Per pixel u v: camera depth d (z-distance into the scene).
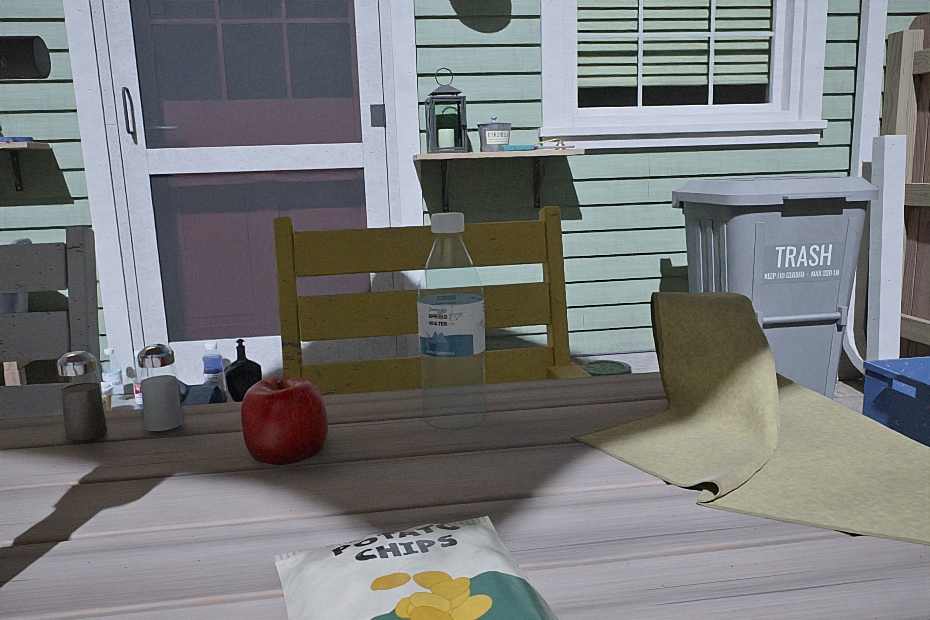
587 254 2.916
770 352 0.661
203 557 0.482
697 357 0.697
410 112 2.706
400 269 1.142
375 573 0.371
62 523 0.537
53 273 1.059
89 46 2.517
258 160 2.675
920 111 2.885
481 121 2.762
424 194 2.789
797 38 2.879
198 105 2.622
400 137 2.718
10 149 2.496
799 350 2.298
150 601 0.434
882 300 2.840
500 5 2.693
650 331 3.025
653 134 2.848
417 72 2.695
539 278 2.908
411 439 0.681
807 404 0.736
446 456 0.638
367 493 0.570
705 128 2.849
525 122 2.785
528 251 1.175
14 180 2.556
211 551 0.490
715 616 0.402
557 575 0.447
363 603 0.350
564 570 0.453
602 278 2.943
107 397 2.447
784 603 0.412
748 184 2.158
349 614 0.348
